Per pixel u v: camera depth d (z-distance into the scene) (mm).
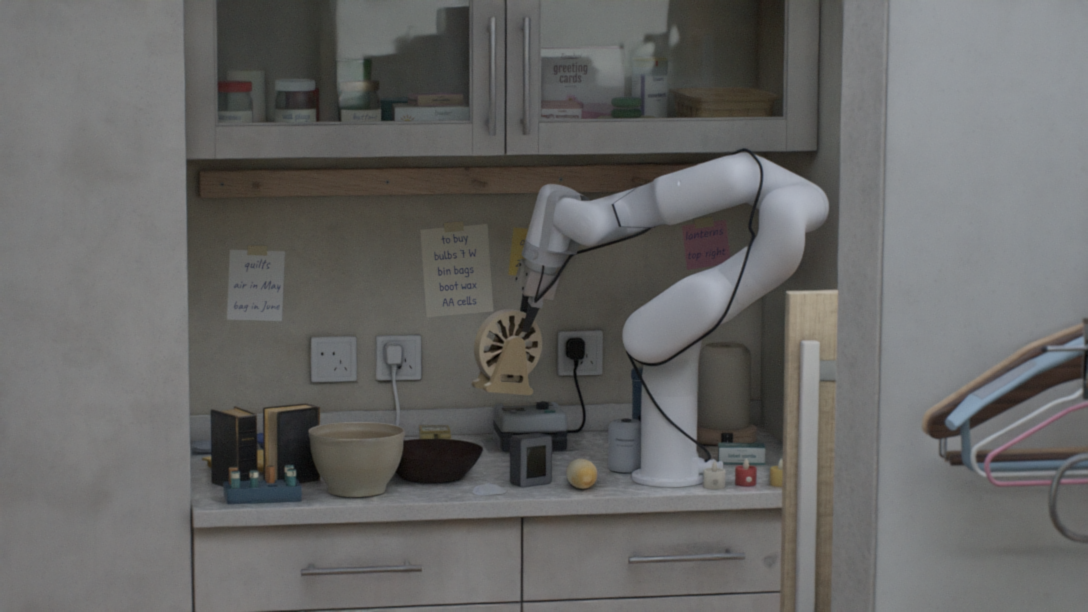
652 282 5287
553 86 5094
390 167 5173
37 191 4532
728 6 5222
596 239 4821
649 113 5140
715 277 4707
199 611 4681
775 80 5122
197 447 5077
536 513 4724
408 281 5211
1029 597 2577
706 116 4949
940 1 2477
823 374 2937
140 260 4576
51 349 4574
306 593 4706
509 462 5015
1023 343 2538
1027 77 2501
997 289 2526
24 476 4599
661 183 4775
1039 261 2529
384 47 5129
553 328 5270
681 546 4800
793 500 2956
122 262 4571
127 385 4603
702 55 5228
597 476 4901
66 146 4528
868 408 2540
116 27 4512
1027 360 2470
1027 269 2528
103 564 4642
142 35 4521
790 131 4906
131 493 4632
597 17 5185
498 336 4932
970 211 2511
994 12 2487
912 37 2478
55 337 4572
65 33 4501
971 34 2486
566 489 4797
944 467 2544
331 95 5127
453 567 4740
